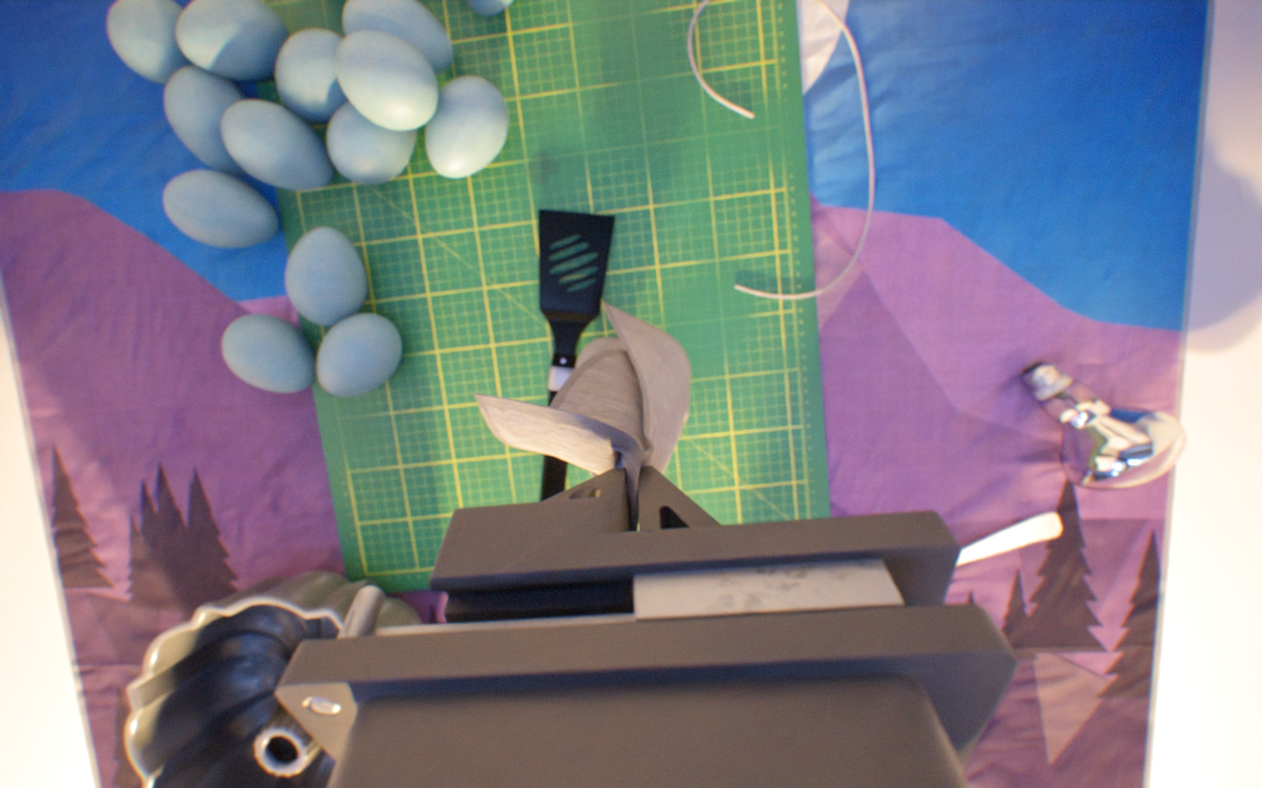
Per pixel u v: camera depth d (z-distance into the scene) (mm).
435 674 77
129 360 489
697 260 449
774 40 424
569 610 95
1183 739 459
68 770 525
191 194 407
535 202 450
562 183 447
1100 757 492
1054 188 431
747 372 459
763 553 86
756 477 471
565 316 454
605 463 150
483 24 434
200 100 400
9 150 469
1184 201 427
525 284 459
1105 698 484
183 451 498
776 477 470
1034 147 428
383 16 379
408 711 77
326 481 494
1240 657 411
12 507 489
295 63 385
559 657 76
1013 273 441
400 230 458
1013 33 418
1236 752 418
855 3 421
